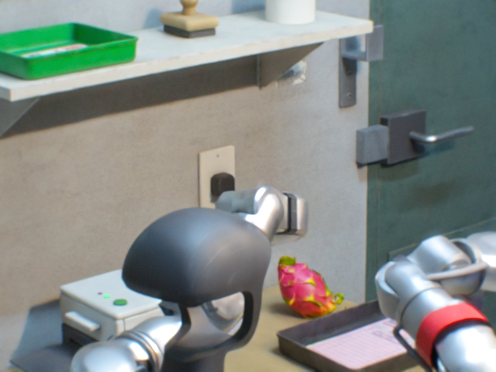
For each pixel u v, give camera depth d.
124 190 2.364
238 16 2.408
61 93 2.242
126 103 2.327
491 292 3.059
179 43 2.206
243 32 2.280
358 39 2.630
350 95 2.635
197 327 1.438
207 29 2.247
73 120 2.268
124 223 2.379
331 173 2.662
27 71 1.975
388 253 2.814
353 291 2.772
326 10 2.563
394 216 2.805
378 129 2.684
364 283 2.787
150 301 2.184
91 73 2.025
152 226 1.356
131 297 2.200
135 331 1.555
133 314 2.155
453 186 2.899
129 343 1.535
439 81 2.802
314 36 2.282
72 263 2.329
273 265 2.619
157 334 1.555
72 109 2.262
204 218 1.352
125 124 2.335
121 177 2.354
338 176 2.675
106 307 2.163
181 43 2.206
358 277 2.772
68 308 2.239
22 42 2.148
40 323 2.314
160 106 2.373
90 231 2.338
